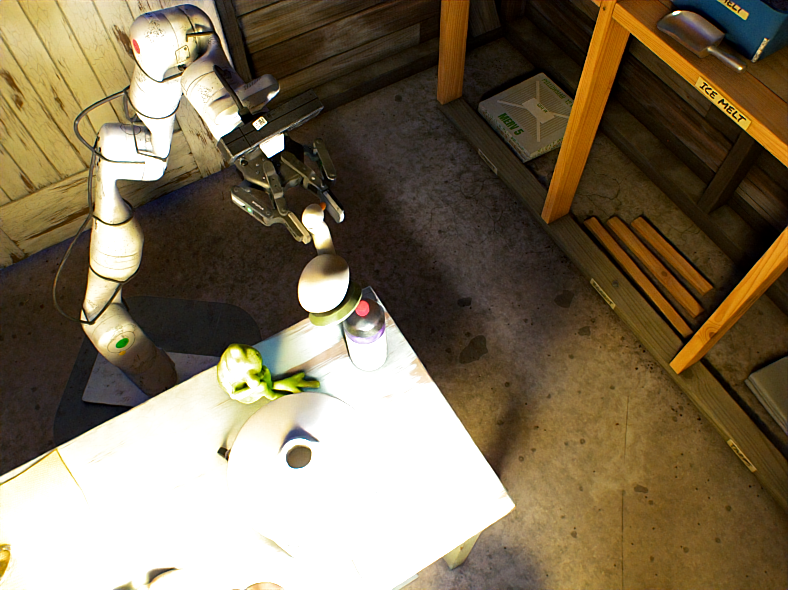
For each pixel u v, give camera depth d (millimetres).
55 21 1580
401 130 2370
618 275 1999
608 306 1988
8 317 2007
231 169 2292
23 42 1576
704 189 2122
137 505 982
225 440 1032
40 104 1727
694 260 2066
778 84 1246
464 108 2369
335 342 1116
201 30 803
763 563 1607
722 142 1993
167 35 776
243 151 692
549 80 2400
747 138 1784
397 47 2466
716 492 1699
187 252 2117
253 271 2076
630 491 1706
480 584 1600
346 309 753
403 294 2023
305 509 724
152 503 983
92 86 1770
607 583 1594
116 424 1048
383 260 2087
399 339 1116
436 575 1613
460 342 1936
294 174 778
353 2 2192
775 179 1880
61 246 2140
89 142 1902
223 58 795
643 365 1887
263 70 2214
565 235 2078
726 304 1510
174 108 930
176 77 841
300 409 786
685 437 1776
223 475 1004
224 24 1910
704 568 1605
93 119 1851
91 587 924
